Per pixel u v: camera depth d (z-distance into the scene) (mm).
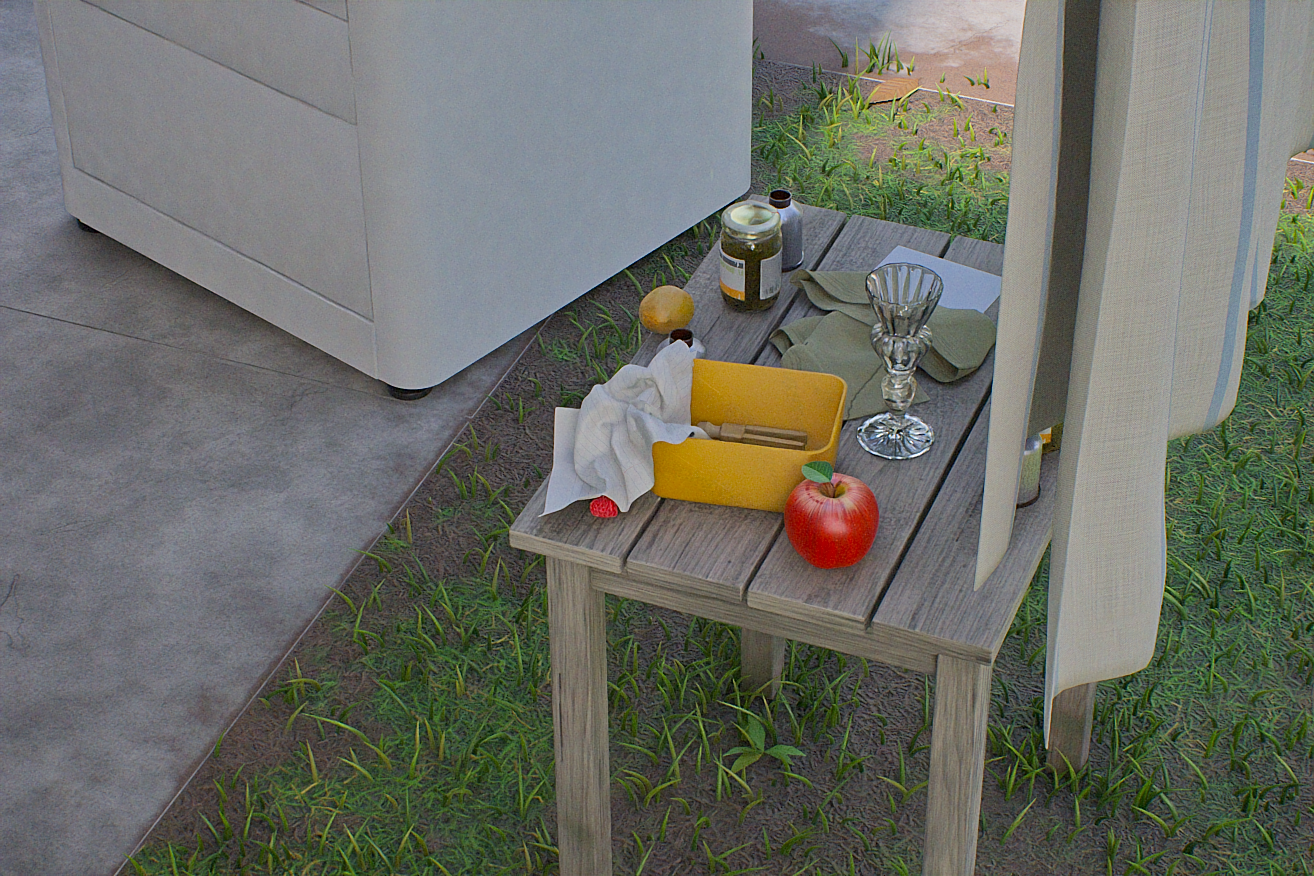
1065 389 1987
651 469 2327
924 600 2253
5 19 4427
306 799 2956
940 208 3936
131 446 3478
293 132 3416
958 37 4356
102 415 3533
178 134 3594
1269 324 3690
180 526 3344
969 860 2412
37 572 3272
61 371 3614
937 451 2420
